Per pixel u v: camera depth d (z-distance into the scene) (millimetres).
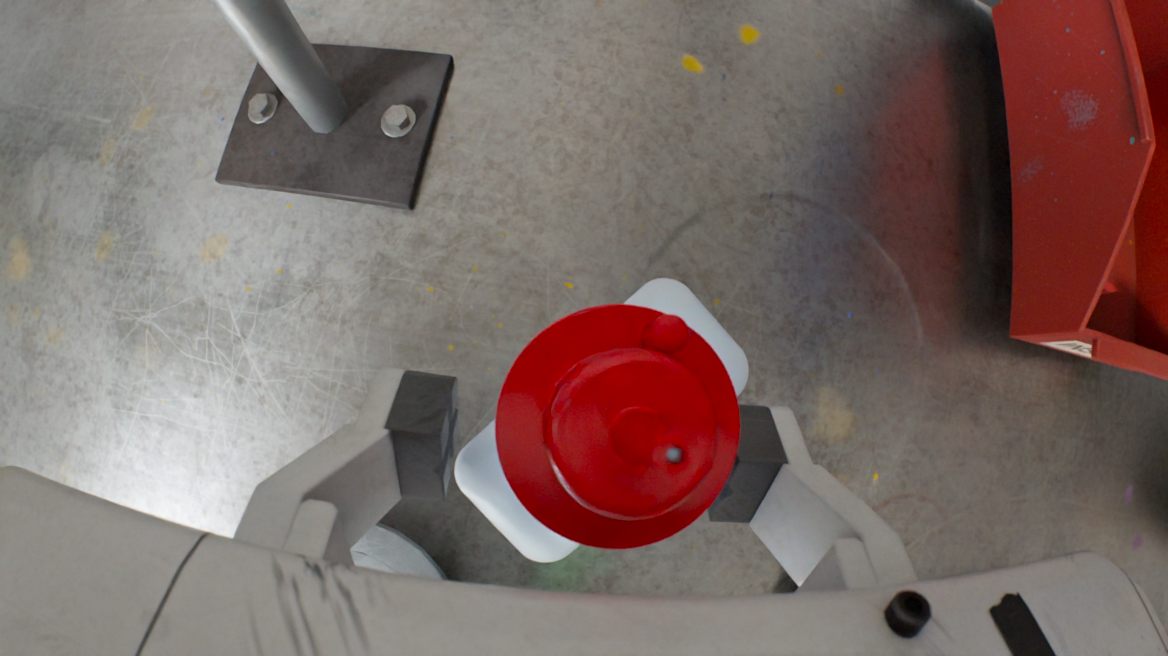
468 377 178
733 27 203
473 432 176
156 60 177
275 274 174
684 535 179
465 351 179
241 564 52
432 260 181
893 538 78
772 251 193
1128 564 200
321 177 175
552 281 184
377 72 181
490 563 172
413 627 51
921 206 204
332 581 54
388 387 94
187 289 170
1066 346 172
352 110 179
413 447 89
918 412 193
